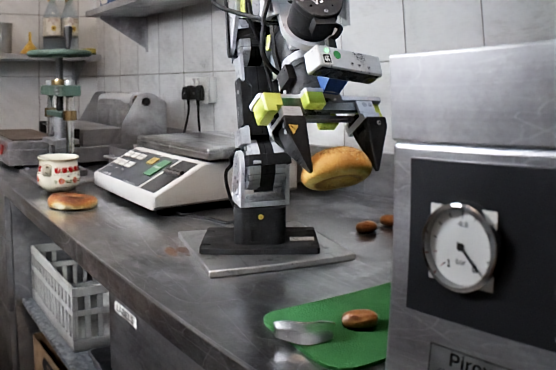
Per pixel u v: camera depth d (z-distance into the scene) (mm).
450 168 343
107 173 1347
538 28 863
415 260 359
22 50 2597
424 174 362
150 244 906
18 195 1334
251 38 889
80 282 1634
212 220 1047
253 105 615
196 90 1839
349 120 623
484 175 317
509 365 275
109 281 783
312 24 612
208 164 1157
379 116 609
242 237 821
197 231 942
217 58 1851
